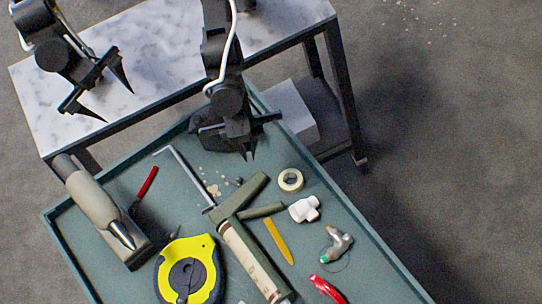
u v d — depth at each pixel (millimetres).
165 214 2063
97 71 1705
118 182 2125
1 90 3375
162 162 2129
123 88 2217
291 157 2072
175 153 2093
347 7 3263
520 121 2926
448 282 2721
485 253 2742
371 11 3236
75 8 3497
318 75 2879
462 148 2919
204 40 1734
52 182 3145
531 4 3126
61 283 2956
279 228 1995
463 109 2984
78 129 2185
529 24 3090
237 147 1854
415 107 3021
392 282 1890
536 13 3106
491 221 2785
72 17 3478
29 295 2957
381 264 1913
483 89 3005
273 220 2006
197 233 2026
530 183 2820
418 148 2948
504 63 3037
